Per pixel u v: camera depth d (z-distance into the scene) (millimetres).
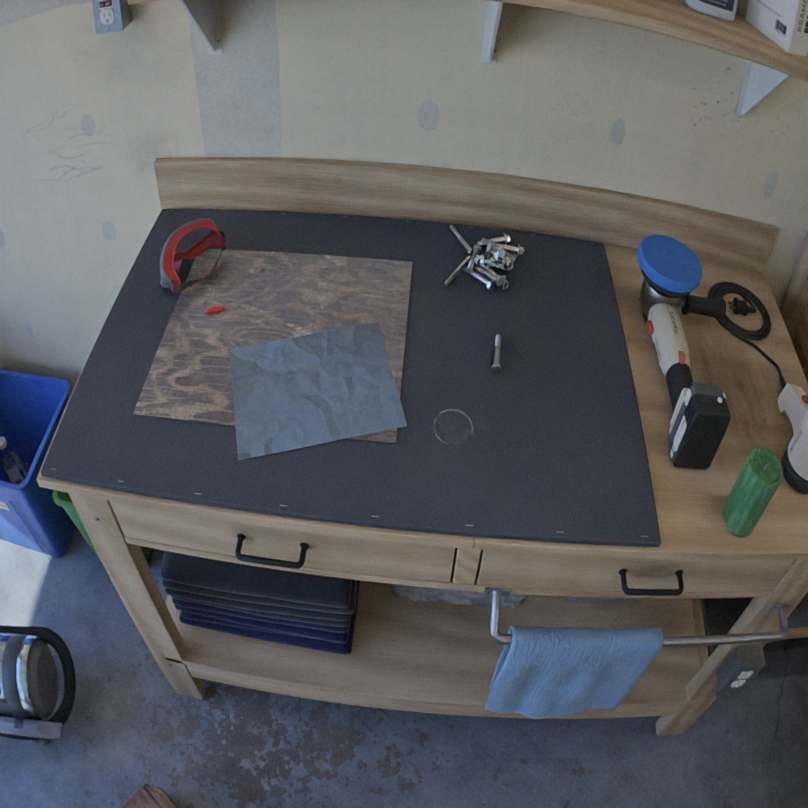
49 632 1476
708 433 975
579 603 1567
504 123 1274
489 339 1182
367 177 1358
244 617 1410
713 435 976
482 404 1088
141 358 1123
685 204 1337
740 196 1300
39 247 1540
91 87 1251
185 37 1184
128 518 1053
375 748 1544
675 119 1214
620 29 1112
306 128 1314
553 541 941
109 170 1390
